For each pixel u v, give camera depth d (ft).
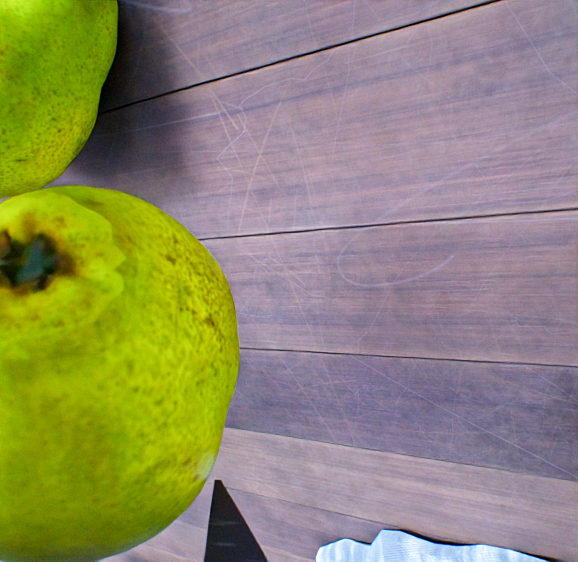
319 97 0.515
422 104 0.476
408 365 0.660
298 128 0.544
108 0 0.502
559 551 0.731
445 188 0.511
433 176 0.509
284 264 0.657
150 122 0.624
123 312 0.233
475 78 0.446
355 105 0.504
